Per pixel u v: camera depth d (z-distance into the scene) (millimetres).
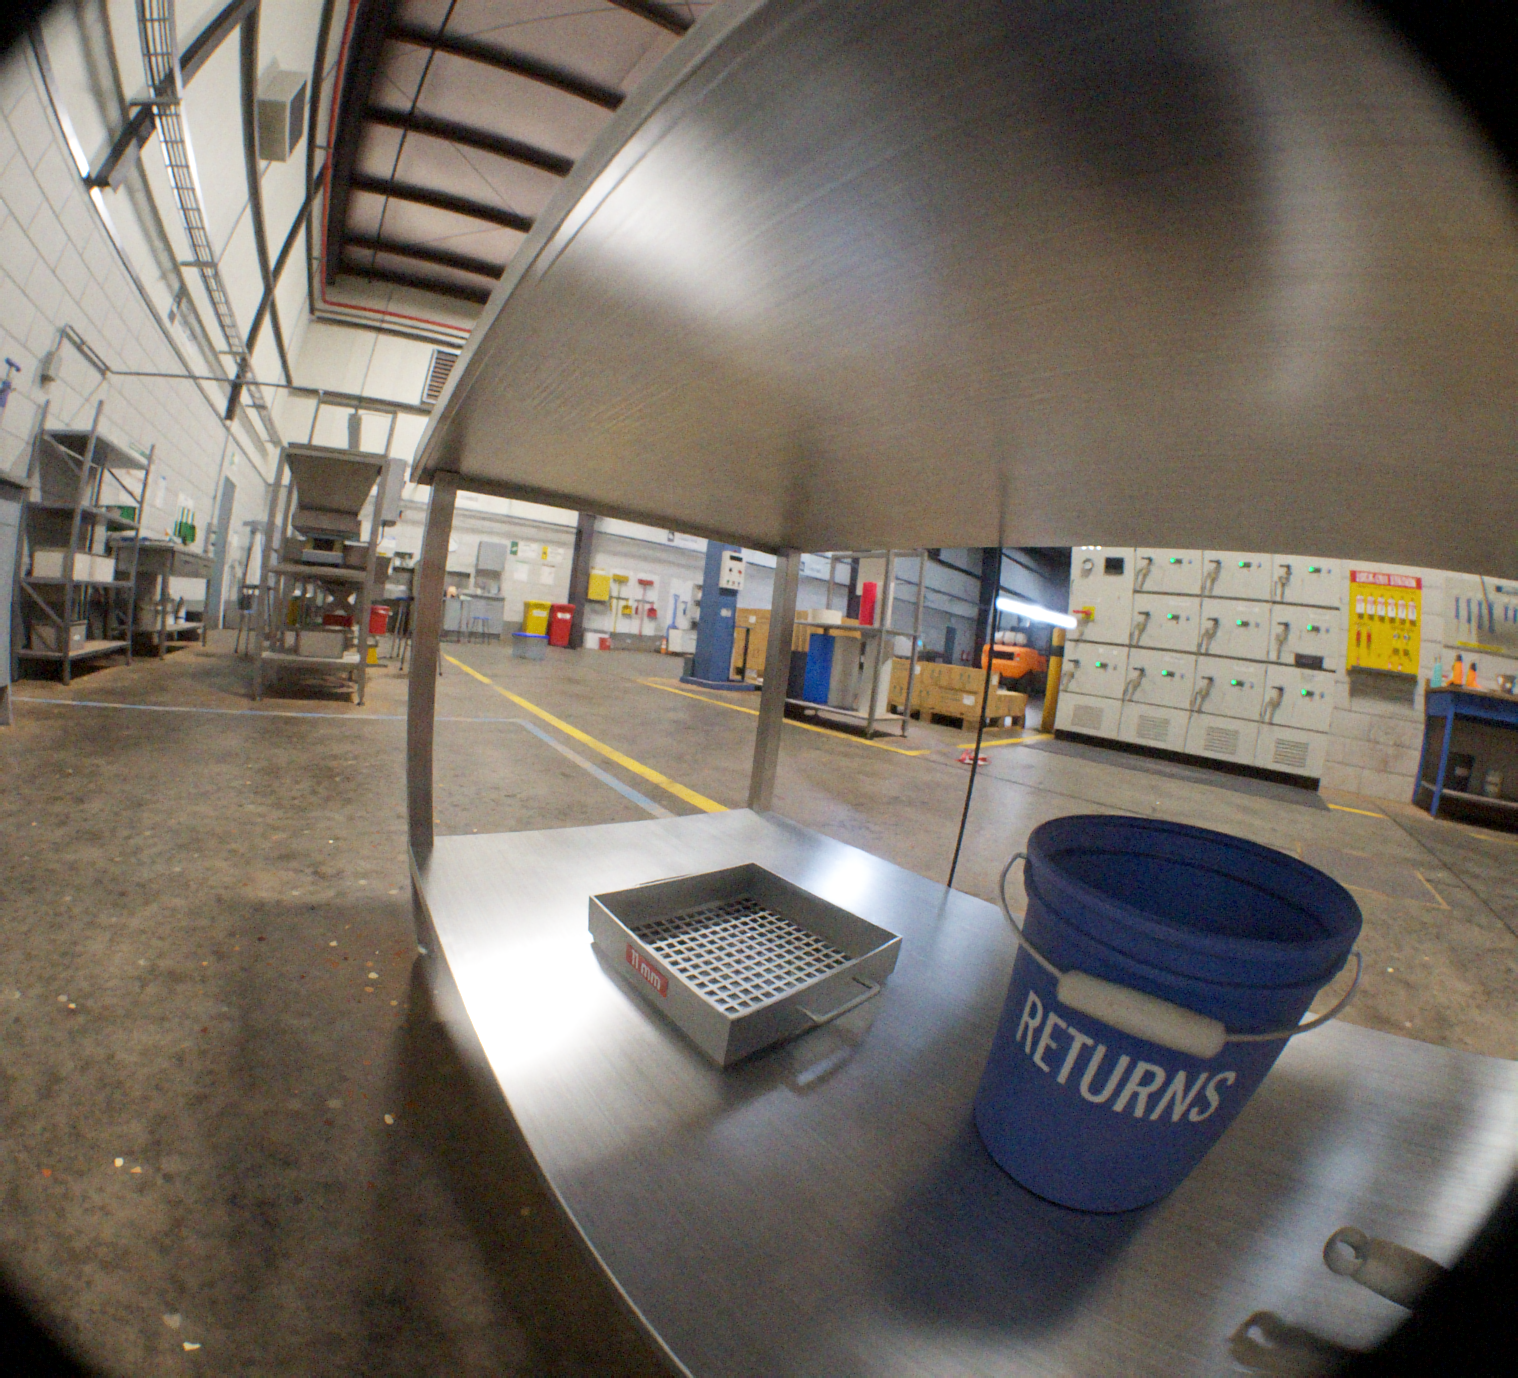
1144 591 3650
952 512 628
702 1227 217
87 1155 145
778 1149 286
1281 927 241
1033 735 4453
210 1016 421
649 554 12803
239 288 3520
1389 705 2108
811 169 154
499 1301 227
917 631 3589
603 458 588
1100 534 574
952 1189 239
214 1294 112
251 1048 408
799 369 336
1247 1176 162
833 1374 115
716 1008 380
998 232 166
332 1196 273
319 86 2498
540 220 212
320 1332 133
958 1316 140
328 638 2479
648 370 360
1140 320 188
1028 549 25526
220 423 4377
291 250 4450
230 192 2300
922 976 520
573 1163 255
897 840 1547
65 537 1750
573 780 1828
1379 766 2146
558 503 808
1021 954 306
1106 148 100
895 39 85
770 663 1071
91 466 1894
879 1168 266
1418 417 120
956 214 162
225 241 2694
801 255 213
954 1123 303
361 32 2508
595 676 5575
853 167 149
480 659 5999
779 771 2317
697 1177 258
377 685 3214
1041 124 102
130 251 1423
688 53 101
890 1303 157
